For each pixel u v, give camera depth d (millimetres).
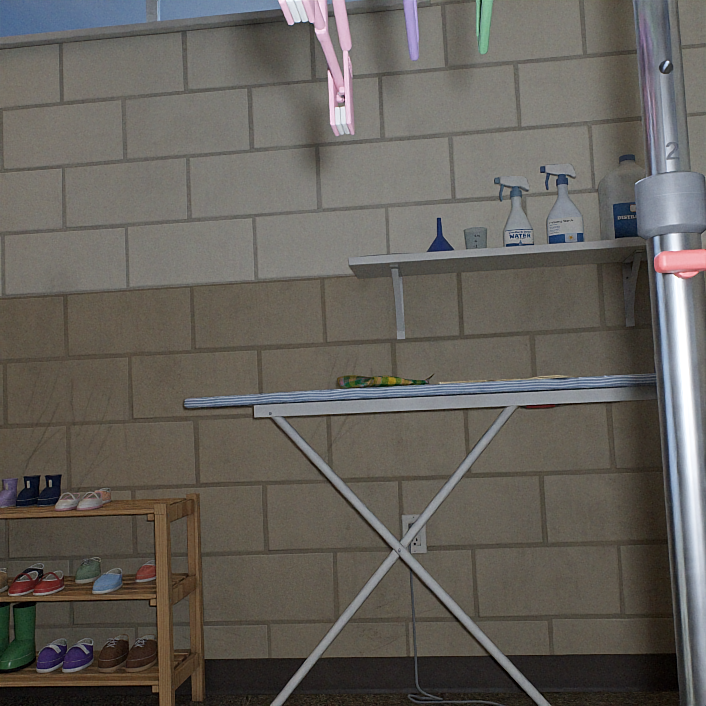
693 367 400
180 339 2589
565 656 2385
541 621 2404
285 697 2009
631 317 2428
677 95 413
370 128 2566
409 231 2529
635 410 2415
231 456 2543
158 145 2642
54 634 2568
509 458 2446
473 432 2463
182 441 2565
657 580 2374
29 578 2316
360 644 2458
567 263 2427
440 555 2450
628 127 2475
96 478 2588
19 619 2398
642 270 2440
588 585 2394
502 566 2426
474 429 2464
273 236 2576
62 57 2703
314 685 2461
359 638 2459
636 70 2484
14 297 2663
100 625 2555
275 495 2518
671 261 383
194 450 2559
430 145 2541
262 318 2563
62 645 2388
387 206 2544
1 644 2404
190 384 2574
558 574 2406
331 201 2563
